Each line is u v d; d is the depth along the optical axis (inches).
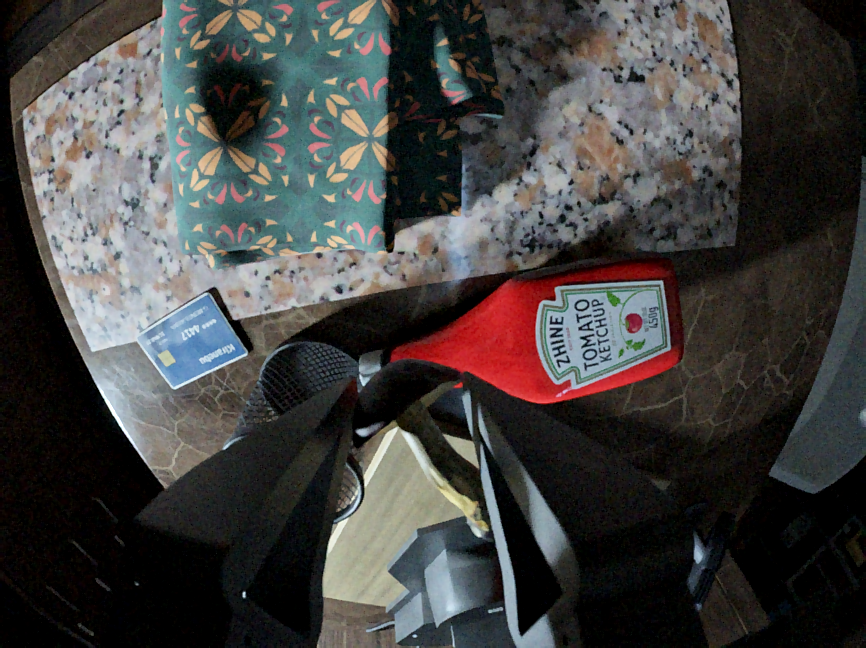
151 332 9.21
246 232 7.88
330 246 8.51
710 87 7.16
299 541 2.97
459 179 8.19
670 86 7.23
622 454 13.41
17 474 25.33
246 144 6.72
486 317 8.51
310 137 6.96
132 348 9.47
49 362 35.25
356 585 15.52
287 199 7.72
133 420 10.74
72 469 35.58
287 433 2.96
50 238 7.45
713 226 9.17
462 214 8.67
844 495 76.52
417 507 12.65
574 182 8.45
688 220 9.05
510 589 2.79
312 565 2.81
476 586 11.75
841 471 31.95
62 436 35.27
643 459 13.80
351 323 9.77
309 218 8.05
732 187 8.59
